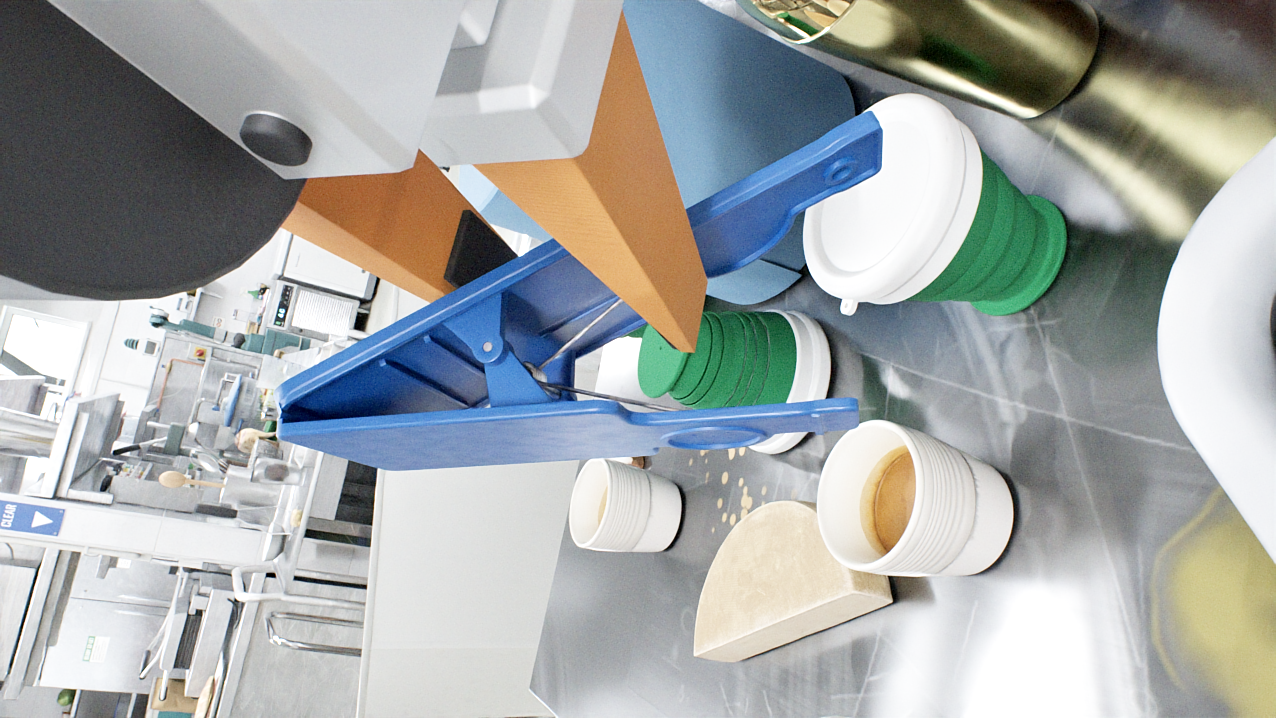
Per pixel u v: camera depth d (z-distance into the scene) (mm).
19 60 66
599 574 720
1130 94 379
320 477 3077
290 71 71
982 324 422
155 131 77
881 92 537
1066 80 399
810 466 512
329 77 73
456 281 168
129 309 7874
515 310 176
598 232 128
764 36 550
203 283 82
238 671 2945
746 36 529
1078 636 342
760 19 368
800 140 525
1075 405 367
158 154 77
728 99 502
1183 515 318
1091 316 371
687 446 186
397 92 81
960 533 359
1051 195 404
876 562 359
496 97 92
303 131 79
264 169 87
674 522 621
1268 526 225
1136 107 375
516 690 1889
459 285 169
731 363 499
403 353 172
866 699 431
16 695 2724
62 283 70
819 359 510
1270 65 328
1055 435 372
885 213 365
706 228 179
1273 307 259
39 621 2760
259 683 2983
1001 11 366
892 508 399
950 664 392
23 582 2748
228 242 84
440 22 86
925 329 456
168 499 2992
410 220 158
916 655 410
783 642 490
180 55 72
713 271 199
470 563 1834
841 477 403
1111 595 334
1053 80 397
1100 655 332
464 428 165
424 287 166
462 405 204
